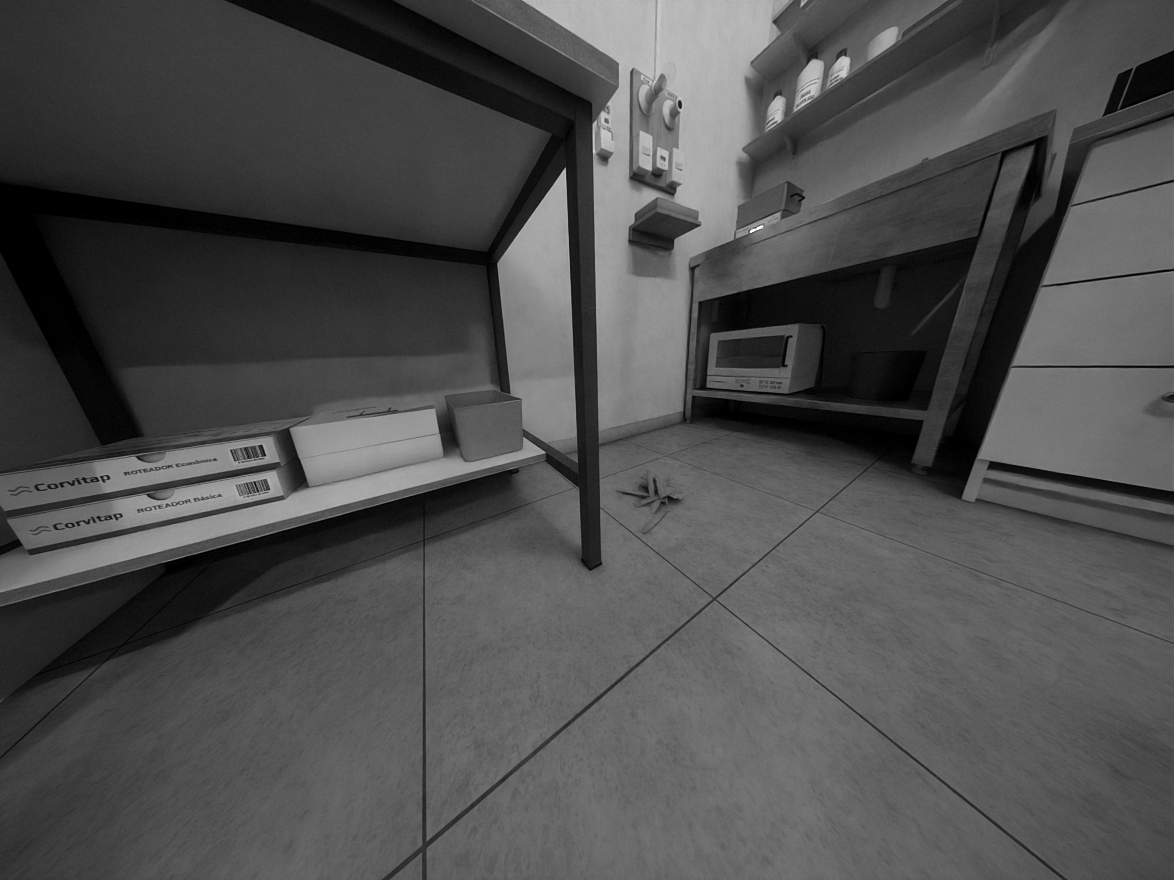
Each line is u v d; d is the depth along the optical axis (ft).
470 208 1.775
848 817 0.727
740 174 4.379
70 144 1.130
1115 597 1.268
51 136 1.089
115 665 1.239
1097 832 0.684
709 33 3.531
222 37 0.806
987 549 1.594
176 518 1.281
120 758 0.929
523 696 1.032
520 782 0.822
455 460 1.897
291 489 1.530
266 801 0.816
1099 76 2.284
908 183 2.267
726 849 0.692
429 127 1.154
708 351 4.854
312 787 0.838
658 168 3.343
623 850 0.699
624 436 4.124
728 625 1.249
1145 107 1.341
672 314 4.189
